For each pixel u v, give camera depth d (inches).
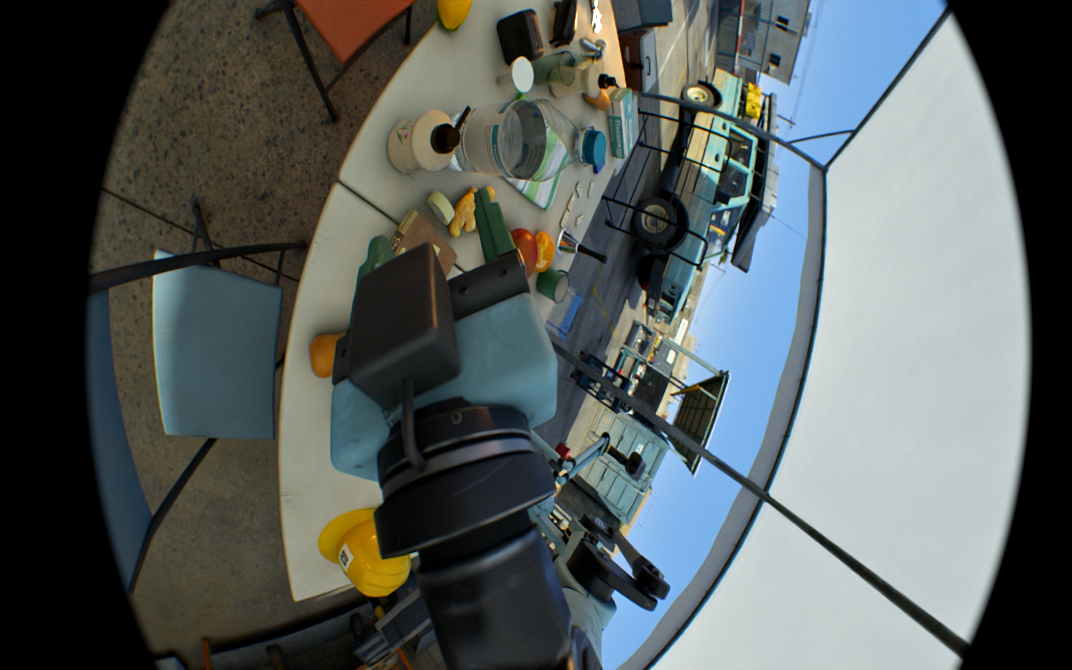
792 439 45.17
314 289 9.14
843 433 26.92
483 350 2.92
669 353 247.65
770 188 100.45
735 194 162.47
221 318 6.43
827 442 31.39
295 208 17.81
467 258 19.07
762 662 19.15
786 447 46.59
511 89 14.92
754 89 106.62
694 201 119.99
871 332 22.86
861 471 18.87
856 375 26.24
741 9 90.32
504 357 2.88
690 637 43.14
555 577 2.58
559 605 2.21
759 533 42.87
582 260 100.78
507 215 20.95
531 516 14.85
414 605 31.11
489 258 4.28
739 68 145.88
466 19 9.16
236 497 13.09
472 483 1.99
